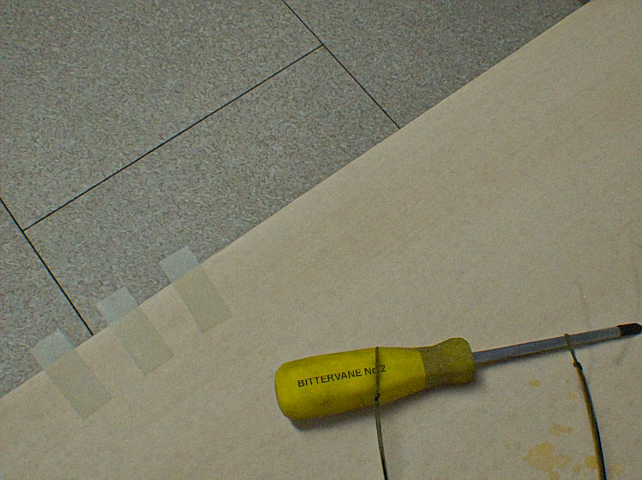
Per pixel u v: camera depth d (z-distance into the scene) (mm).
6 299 1220
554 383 430
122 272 1240
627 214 469
